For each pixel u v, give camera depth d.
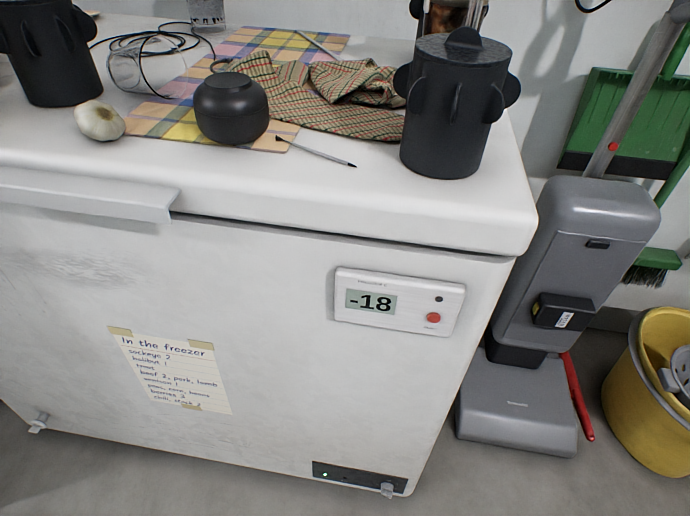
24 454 1.026
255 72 0.575
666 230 1.094
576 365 1.274
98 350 0.719
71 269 0.573
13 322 0.701
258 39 0.762
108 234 0.511
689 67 0.838
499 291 0.481
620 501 0.997
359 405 0.698
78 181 0.440
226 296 0.556
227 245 0.490
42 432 1.067
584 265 0.833
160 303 0.593
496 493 1.000
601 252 0.804
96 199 0.422
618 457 1.074
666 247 1.129
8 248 0.564
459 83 0.367
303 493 0.985
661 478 1.040
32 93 0.516
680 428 0.924
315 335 0.583
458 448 1.076
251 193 0.427
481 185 0.432
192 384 0.746
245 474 1.011
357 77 0.553
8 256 0.576
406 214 0.413
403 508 0.969
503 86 0.401
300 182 0.424
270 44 0.744
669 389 0.911
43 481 0.983
